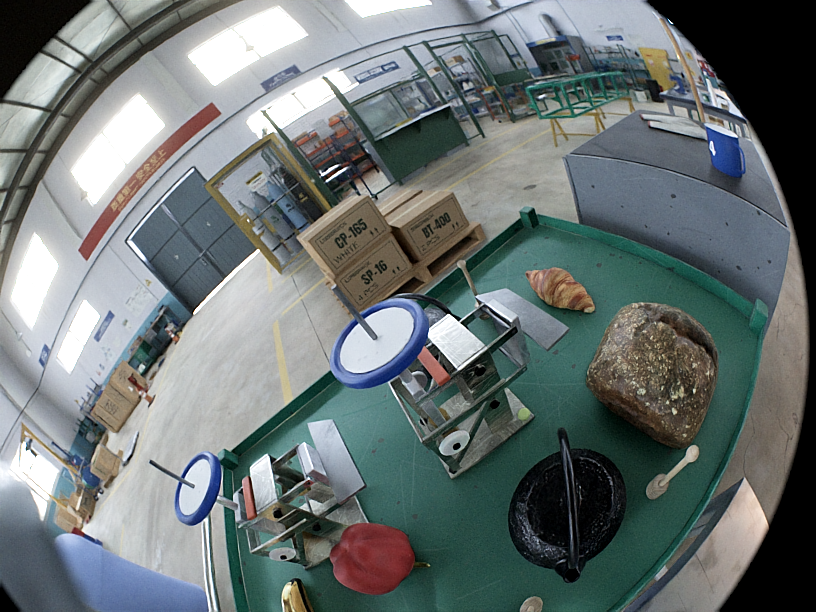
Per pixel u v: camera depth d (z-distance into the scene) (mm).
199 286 8415
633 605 110
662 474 138
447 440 251
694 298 205
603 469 162
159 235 7110
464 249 2036
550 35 3822
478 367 234
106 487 3661
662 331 165
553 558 151
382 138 3881
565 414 270
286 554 260
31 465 4236
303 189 4433
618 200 369
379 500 333
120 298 7063
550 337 230
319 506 365
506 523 232
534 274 397
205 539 391
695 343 143
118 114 4180
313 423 333
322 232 1702
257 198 4218
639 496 157
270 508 241
